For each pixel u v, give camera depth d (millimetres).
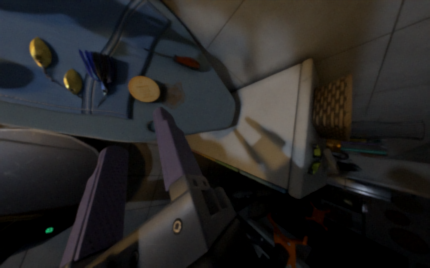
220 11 265
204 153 671
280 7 234
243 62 401
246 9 250
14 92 143
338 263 3425
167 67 266
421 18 206
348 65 325
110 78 194
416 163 1261
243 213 1829
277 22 261
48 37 159
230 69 451
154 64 248
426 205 2661
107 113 199
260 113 411
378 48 267
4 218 419
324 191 3857
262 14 252
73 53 174
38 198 468
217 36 327
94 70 182
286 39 293
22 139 443
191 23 307
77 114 179
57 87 164
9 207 428
